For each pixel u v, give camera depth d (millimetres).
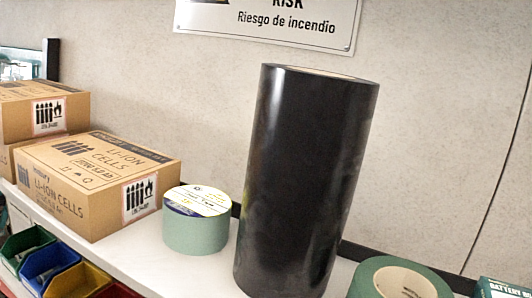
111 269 410
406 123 472
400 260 404
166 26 619
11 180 537
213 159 638
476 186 443
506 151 413
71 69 781
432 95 446
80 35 740
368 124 338
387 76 469
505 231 433
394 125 480
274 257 364
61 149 543
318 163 324
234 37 559
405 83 459
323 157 322
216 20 567
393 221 512
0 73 951
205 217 443
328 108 307
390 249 524
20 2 851
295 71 307
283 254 360
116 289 700
